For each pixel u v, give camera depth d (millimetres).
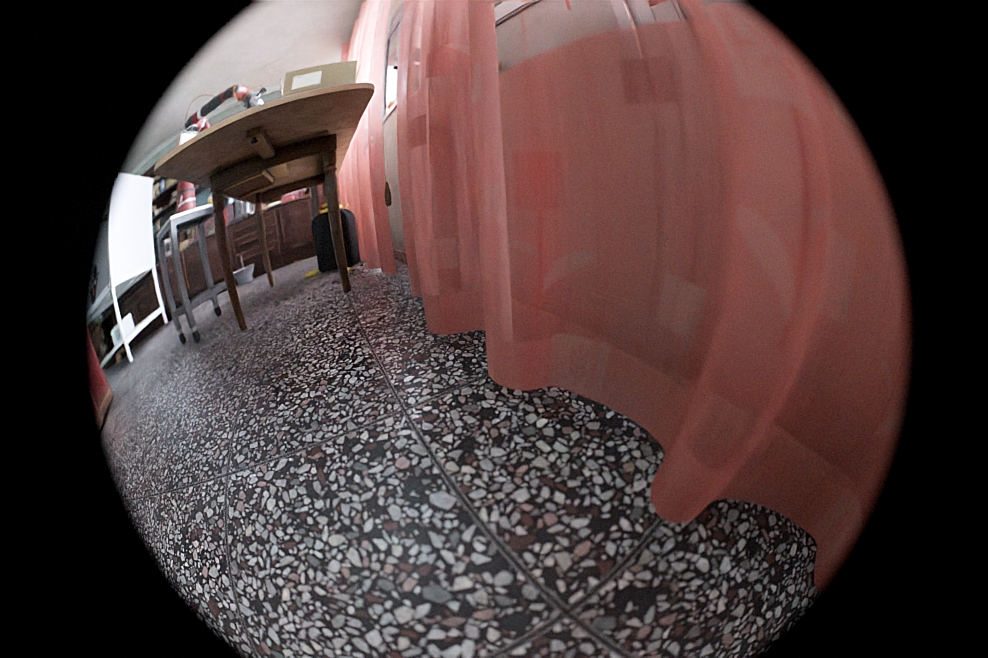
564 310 386
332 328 779
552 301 378
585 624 144
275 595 119
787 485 144
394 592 181
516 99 244
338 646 92
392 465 349
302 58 1177
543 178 296
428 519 276
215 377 522
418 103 405
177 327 716
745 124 82
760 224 105
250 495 244
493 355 435
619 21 209
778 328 110
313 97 405
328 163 828
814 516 87
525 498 302
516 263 345
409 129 450
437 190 491
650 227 273
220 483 236
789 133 52
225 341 755
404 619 152
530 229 323
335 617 129
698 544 191
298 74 485
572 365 421
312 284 1356
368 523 260
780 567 88
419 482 326
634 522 248
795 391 137
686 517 207
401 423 427
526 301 368
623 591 171
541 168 290
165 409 333
